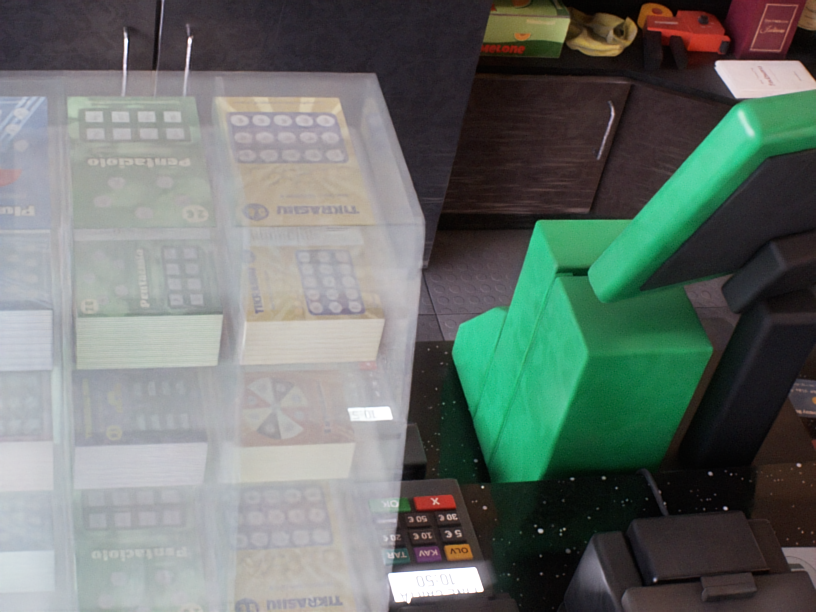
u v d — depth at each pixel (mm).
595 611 923
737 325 1114
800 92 890
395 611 947
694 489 1140
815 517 1132
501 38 2670
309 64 2377
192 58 2329
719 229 978
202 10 2267
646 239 988
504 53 2697
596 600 922
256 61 2355
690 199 934
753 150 873
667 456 1222
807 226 1048
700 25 2822
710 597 872
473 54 2418
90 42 2273
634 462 1161
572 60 2729
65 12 2225
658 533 920
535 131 2757
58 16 2228
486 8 2354
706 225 962
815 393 1424
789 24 2779
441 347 1404
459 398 1355
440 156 2568
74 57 2288
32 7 2208
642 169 2854
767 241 1046
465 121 2711
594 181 2877
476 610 932
